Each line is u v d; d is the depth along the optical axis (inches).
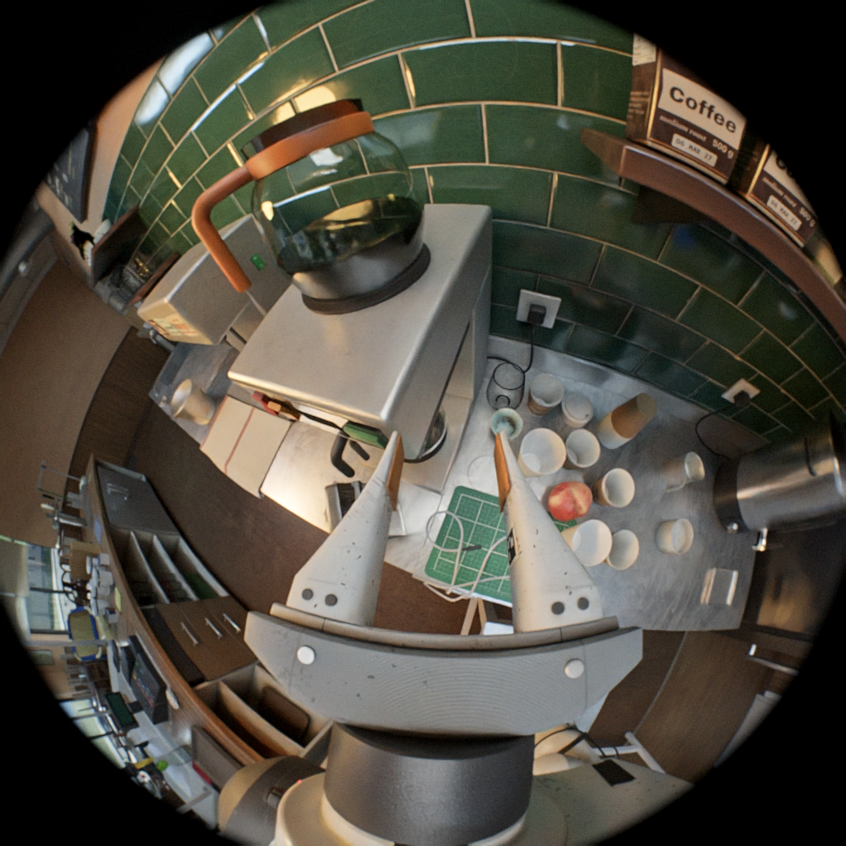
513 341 22.50
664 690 21.34
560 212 9.95
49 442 36.93
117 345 72.05
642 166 2.19
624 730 19.46
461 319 10.08
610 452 19.77
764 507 7.55
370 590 3.12
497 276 16.72
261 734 16.97
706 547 13.22
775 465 6.91
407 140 8.47
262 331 8.92
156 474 80.87
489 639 2.44
